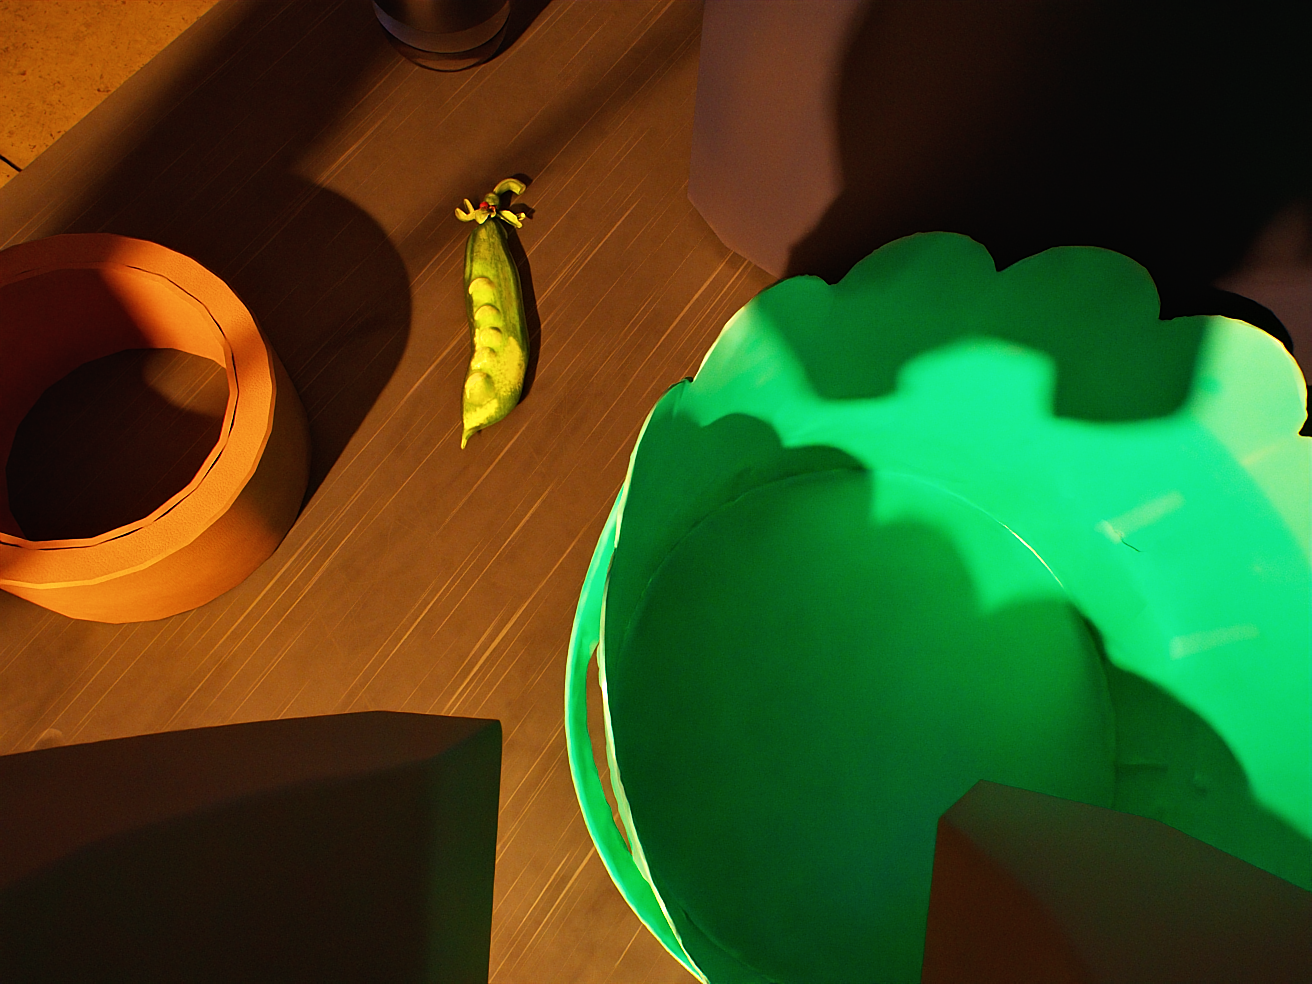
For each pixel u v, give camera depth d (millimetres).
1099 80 209
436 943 69
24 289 269
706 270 351
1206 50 190
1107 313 238
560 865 286
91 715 280
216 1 1403
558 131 360
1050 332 250
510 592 307
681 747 298
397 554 306
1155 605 292
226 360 266
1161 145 214
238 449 260
